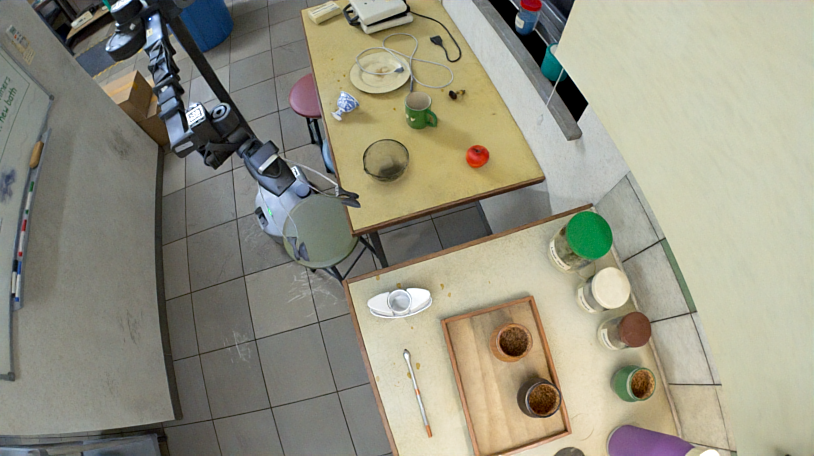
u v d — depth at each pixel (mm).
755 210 128
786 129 97
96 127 1281
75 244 1048
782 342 118
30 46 765
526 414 579
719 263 160
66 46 2394
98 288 1135
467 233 1721
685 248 187
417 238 1716
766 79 98
